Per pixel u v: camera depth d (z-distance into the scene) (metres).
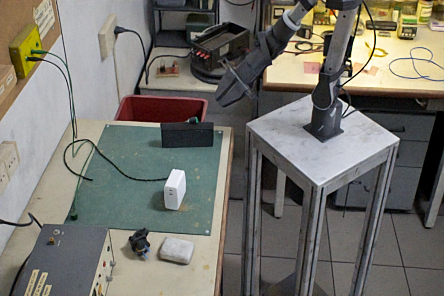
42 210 1.338
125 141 1.555
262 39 1.450
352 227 2.577
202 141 1.522
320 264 2.402
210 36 2.485
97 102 1.930
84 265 1.053
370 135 1.517
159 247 1.240
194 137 1.513
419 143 2.382
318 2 2.692
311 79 2.133
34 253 1.078
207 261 1.207
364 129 1.540
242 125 2.482
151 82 2.428
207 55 2.333
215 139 1.560
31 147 1.375
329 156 1.444
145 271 1.186
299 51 2.318
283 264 2.403
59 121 1.563
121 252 1.229
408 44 2.362
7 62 1.186
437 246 2.479
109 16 2.009
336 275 2.352
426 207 2.681
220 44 2.361
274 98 3.040
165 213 1.323
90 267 1.049
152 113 1.895
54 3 1.441
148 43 2.777
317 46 2.353
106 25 1.948
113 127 1.610
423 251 2.456
